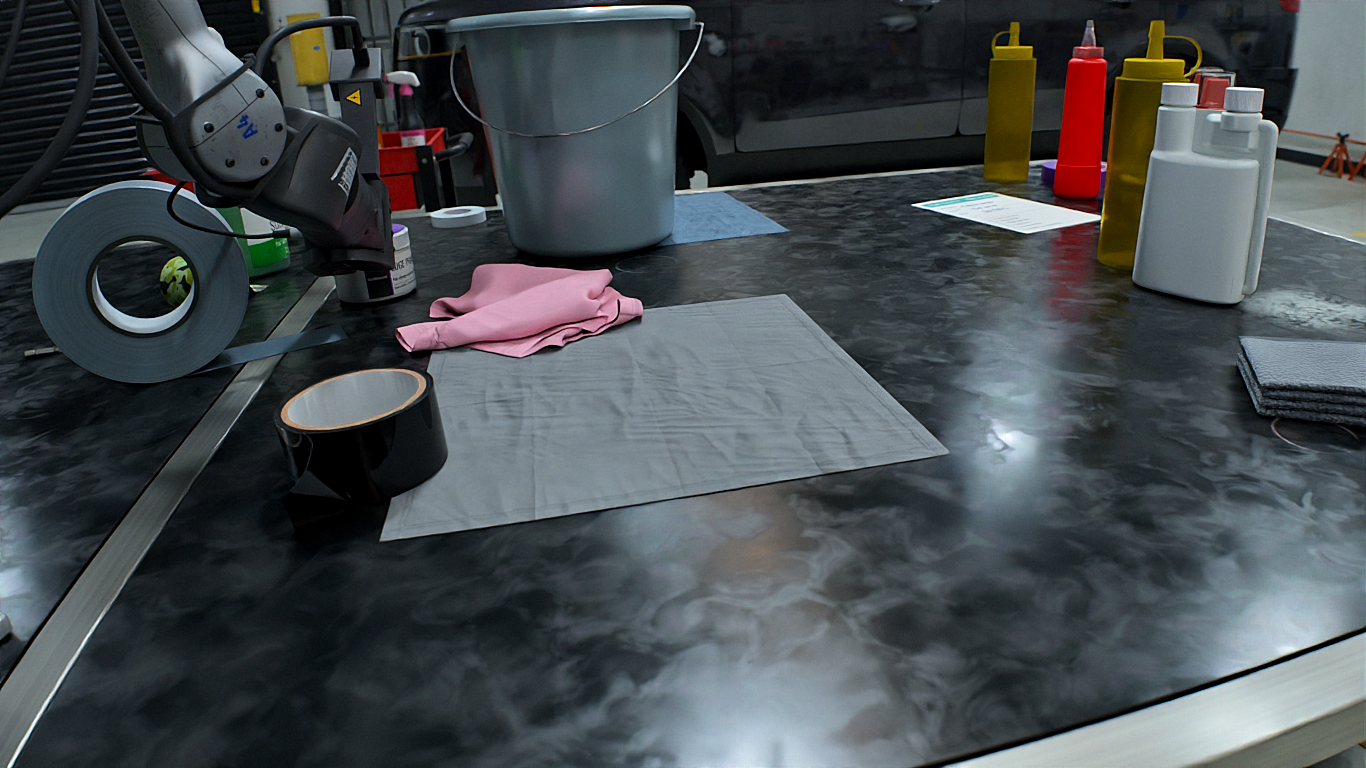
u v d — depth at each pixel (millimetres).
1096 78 1057
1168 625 324
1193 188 674
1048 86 3732
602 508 432
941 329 663
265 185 485
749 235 998
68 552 405
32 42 6495
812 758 276
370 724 296
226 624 351
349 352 678
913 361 603
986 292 748
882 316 699
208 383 626
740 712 297
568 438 510
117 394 612
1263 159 640
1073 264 820
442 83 3237
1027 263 831
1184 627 322
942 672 310
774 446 487
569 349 658
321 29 6772
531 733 291
